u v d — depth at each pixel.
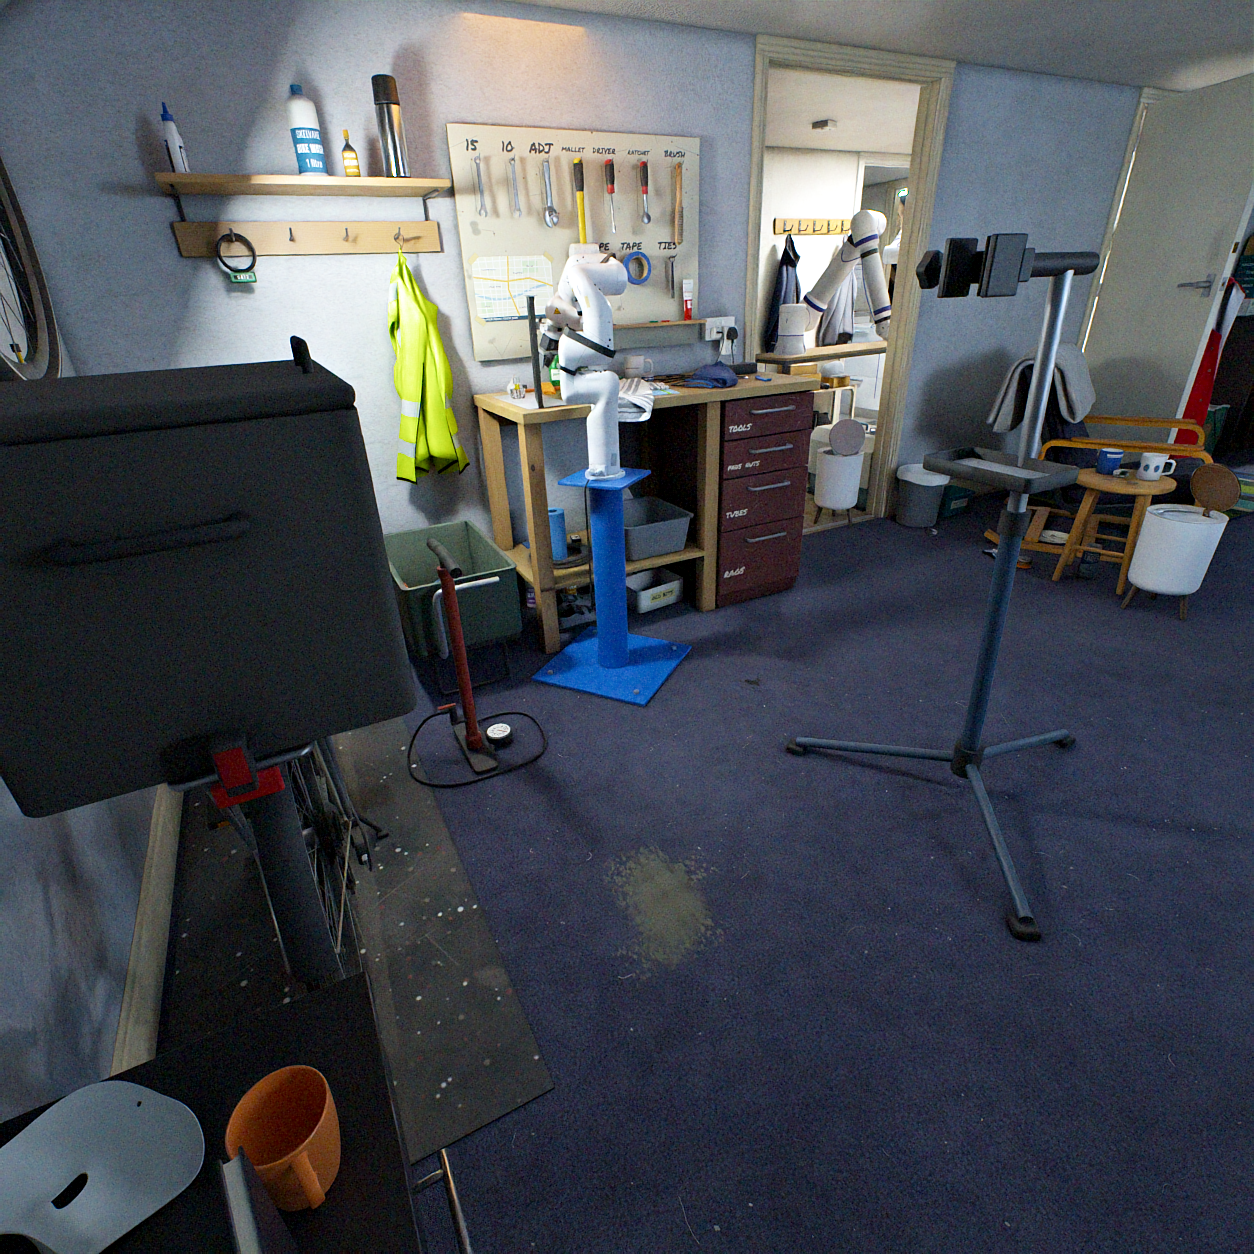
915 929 1.397
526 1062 1.184
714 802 1.767
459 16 2.062
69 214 1.849
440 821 1.738
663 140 2.444
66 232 1.860
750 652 2.471
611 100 2.344
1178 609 2.645
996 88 3.033
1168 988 1.260
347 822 1.212
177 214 1.949
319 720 0.767
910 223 3.160
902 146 4.684
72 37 1.723
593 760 1.945
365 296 2.244
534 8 2.139
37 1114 0.675
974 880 1.503
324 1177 0.588
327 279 2.176
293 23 1.900
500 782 1.874
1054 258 1.135
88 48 1.743
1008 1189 0.995
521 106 2.229
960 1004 1.249
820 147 4.601
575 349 1.917
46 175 1.800
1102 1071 1.135
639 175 2.455
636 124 2.411
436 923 1.455
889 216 6.420
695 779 1.852
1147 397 3.619
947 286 1.120
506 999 1.292
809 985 1.296
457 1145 1.076
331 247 2.131
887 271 6.643
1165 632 2.483
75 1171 0.609
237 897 1.540
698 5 2.191
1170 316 3.447
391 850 1.653
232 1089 0.688
